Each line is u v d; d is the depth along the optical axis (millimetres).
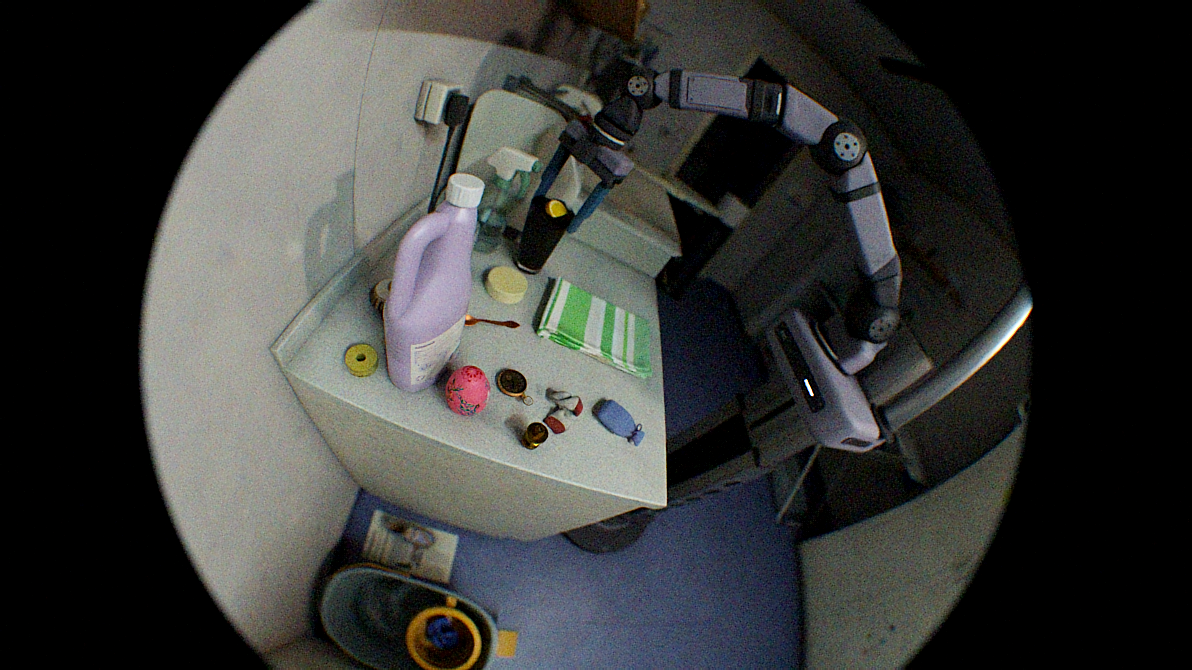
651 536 1242
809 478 2032
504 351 496
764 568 1363
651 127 2147
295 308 310
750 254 2864
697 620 1057
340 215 331
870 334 403
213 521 170
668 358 2050
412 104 344
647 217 878
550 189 615
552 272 678
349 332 383
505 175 500
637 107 386
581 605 947
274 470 330
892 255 329
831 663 830
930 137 1025
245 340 226
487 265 598
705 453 864
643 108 387
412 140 408
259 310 238
